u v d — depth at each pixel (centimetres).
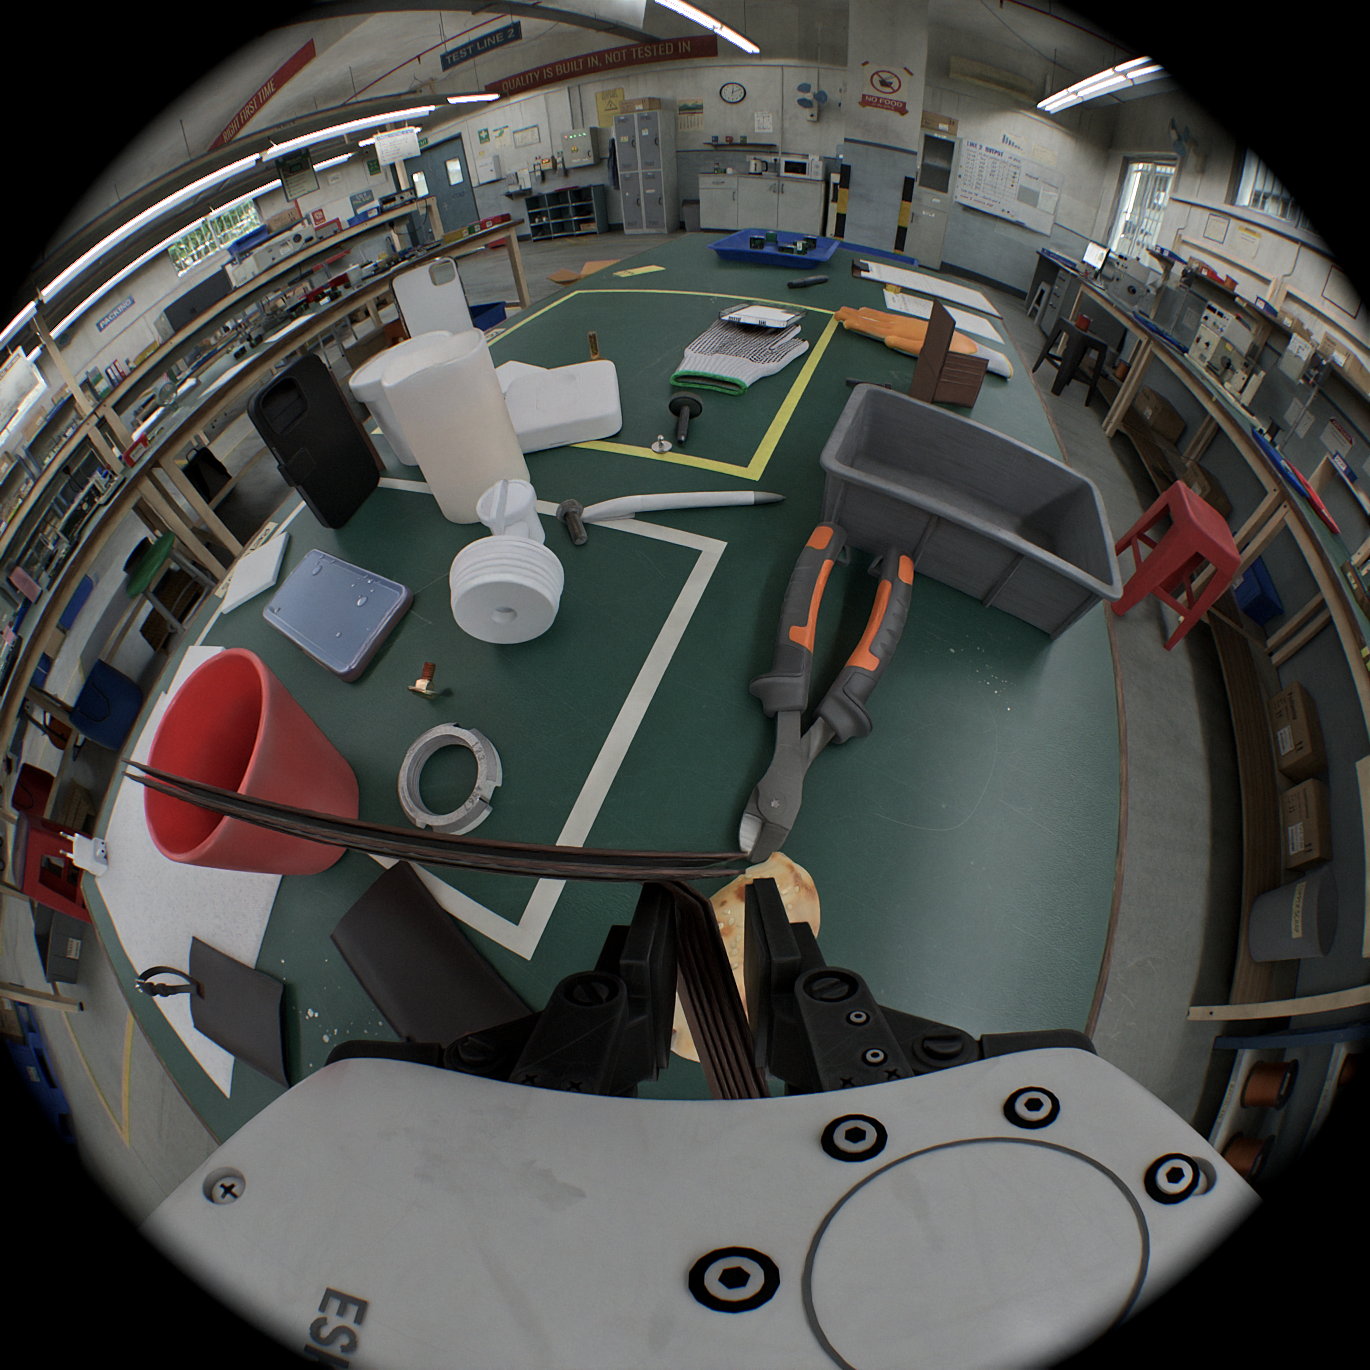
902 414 29.3
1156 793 87.1
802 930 9.4
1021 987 16.1
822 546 25.3
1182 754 91.1
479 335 22.9
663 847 20.8
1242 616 100.8
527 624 24.4
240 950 16.9
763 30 141.0
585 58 197.6
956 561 25.3
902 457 32.2
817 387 39.8
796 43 150.4
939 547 25.1
